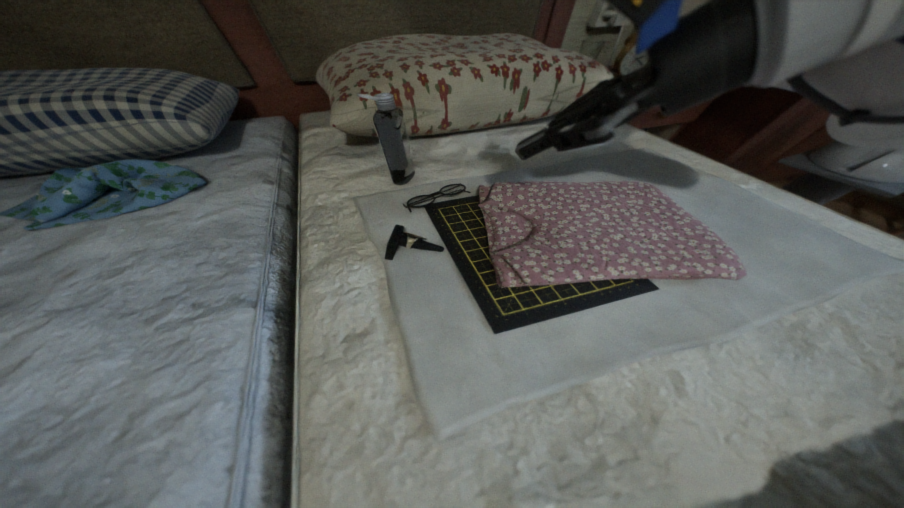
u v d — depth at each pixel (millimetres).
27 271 327
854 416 204
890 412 207
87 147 441
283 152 588
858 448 191
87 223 390
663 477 181
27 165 450
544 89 515
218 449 202
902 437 195
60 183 422
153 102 432
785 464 185
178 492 181
